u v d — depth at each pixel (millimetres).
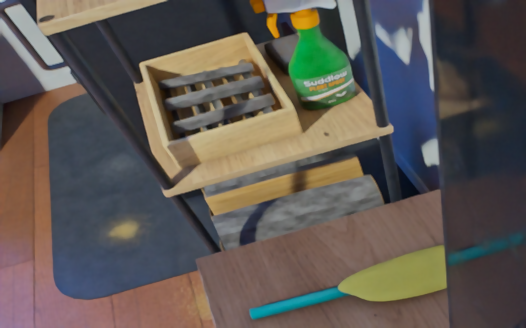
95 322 1387
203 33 1211
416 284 714
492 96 217
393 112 1372
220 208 1098
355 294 728
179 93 972
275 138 833
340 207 1018
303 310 754
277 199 1035
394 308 727
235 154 838
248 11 1193
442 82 259
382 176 1523
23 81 2192
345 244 816
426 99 1102
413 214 829
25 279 1539
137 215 1617
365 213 849
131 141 728
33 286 1514
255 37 1247
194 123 857
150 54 1223
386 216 837
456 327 486
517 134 212
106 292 1440
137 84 1036
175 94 959
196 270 1432
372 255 793
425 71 1037
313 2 734
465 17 209
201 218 1555
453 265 397
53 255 1575
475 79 225
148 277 1446
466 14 207
